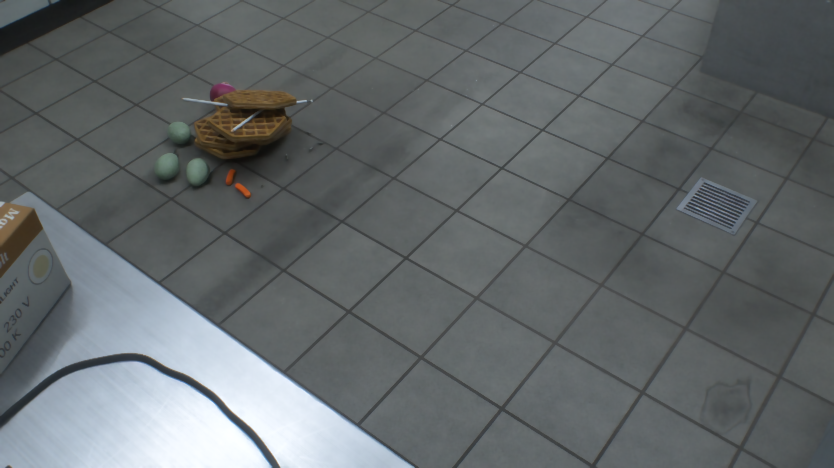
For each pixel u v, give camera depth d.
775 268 1.767
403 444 1.472
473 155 2.068
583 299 1.713
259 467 0.521
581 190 1.963
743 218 1.879
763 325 1.654
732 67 2.248
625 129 2.134
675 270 1.768
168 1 2.679
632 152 2.064
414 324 1.673
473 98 2.248
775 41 2.125
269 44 2.473
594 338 1.638
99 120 2.207
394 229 1.877
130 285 0.637
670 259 1.792
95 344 0.595
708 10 2.571
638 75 2.315
